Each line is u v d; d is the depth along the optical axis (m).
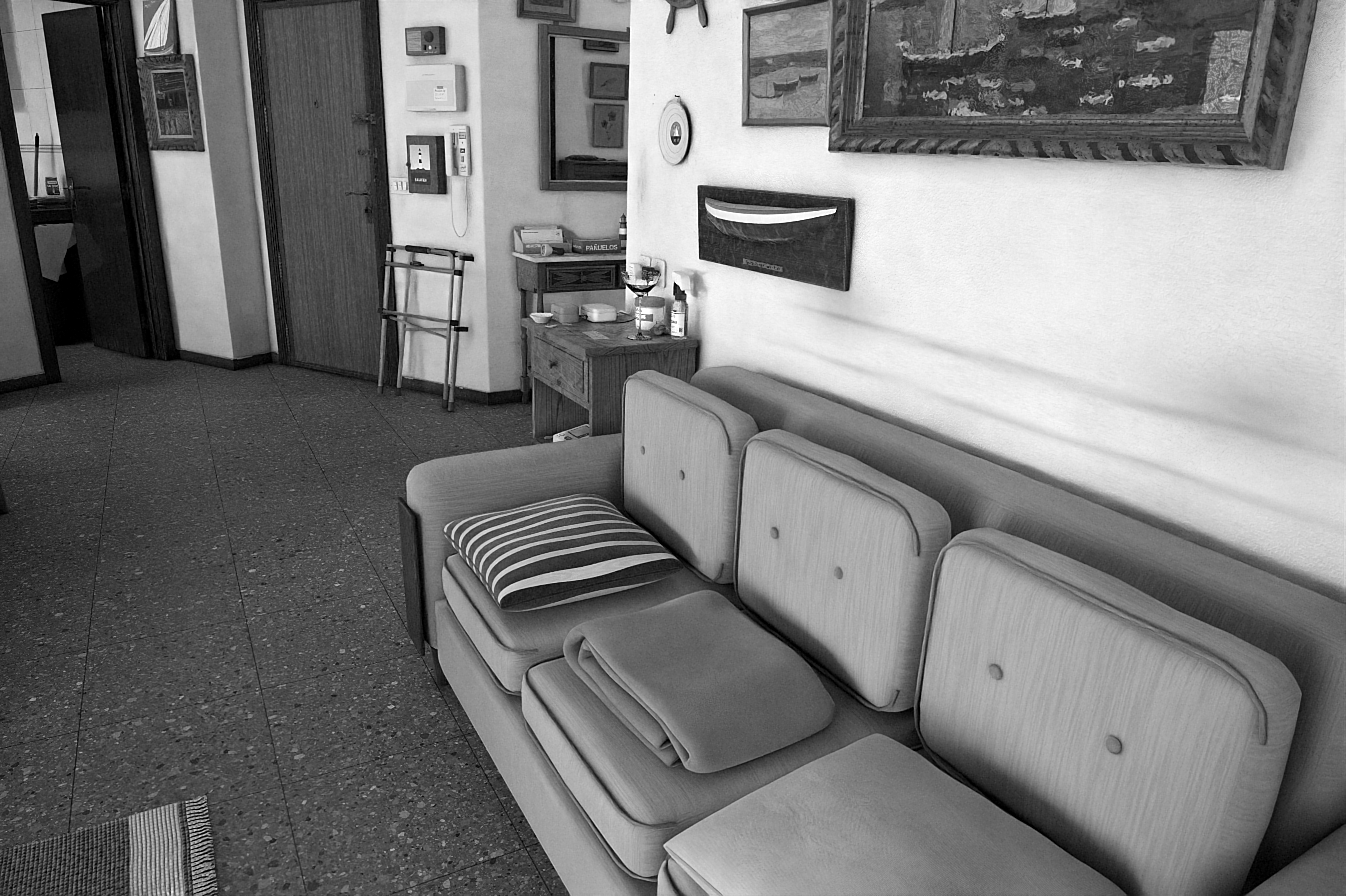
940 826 1.034
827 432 1.759
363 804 1.812
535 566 1.712
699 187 2.354
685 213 2.491
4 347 4.580
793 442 1.588
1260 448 1.224
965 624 1.228
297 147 4.845
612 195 4.660
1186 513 1.333
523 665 1.649
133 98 4.915
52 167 5.654
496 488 2.064
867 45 1.775
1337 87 1.076
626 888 1.264
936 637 1.289
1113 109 1.336
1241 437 1.245
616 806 1.258
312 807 1.797
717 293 2.403
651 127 2.591
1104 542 1.259
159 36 4.697
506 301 4.550
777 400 1.923
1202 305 1.269
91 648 2.322
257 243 5.194
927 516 1.325
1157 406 1.352
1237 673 0.916
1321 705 1.003
